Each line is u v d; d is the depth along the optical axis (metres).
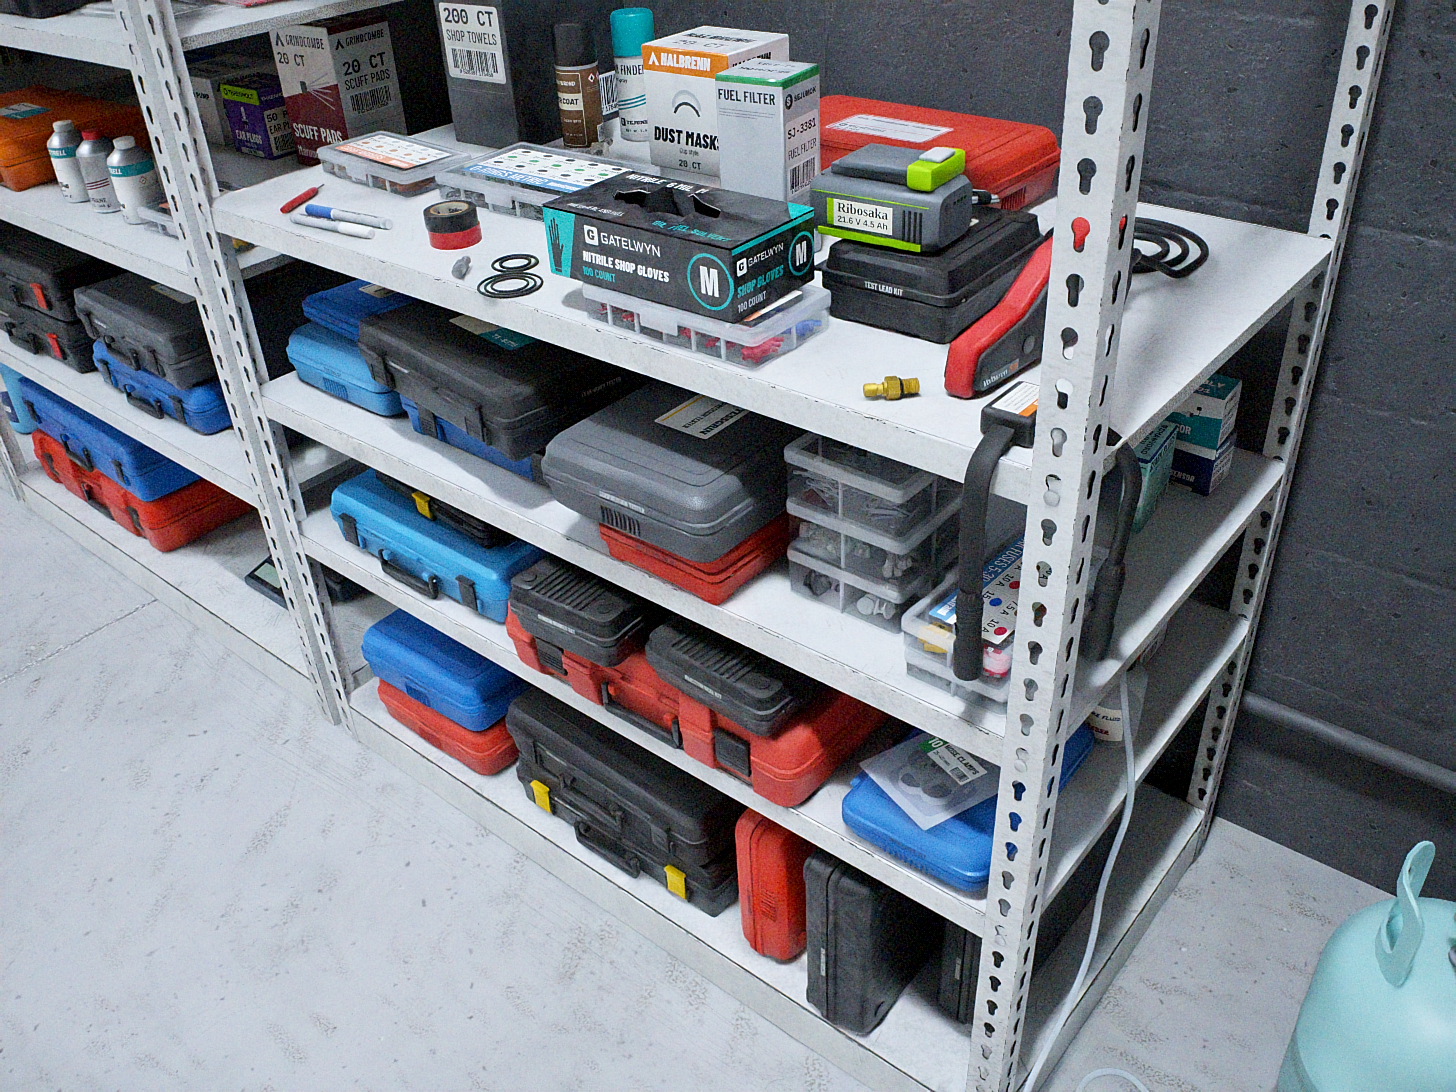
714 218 1.080
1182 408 1.321
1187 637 1.514
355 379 1.586
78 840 1.871
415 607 1.665
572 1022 1.569
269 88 2.067
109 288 2.099
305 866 1.810
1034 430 0.919
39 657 2.266
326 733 2.056
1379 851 1.650
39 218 1.922
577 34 1.560
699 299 1.063
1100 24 0.717
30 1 1.692
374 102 1.987
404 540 1.653
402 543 1.659
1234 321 1.104
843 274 1.107
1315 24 1.245
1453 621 1.439
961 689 1.108
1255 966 1.586
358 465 2.667
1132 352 1.059
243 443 1.784
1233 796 1.771
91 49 1.551
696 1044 1.535
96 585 2.459
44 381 2.261
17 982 1.650
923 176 1.042
